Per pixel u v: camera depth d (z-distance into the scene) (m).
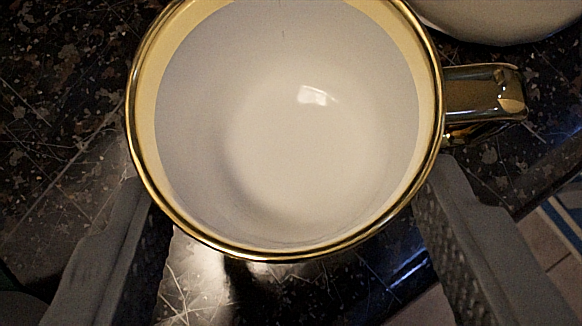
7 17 0.225
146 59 0.127
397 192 0.124
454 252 0.107
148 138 0.130
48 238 0.208
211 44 0.160
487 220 0.108
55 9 0.225
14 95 0.219
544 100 0.213
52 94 0.218
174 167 0.151
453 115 0.132
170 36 0.134
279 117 0.208
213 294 0.203
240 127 0.207
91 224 0.209
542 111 0.212
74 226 0.209
